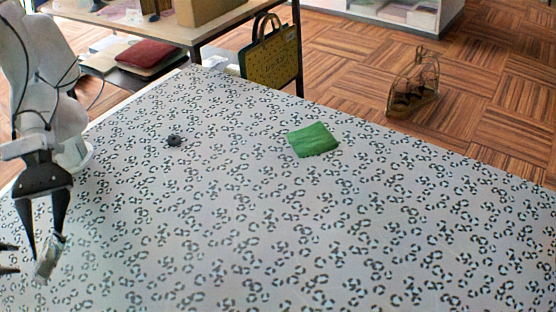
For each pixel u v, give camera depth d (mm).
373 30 3217
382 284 688
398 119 2283
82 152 973
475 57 2829
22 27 601
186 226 814
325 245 763
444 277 685
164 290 698
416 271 702
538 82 2551
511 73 2646
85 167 971
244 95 1177
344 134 1015
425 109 2346
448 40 3052
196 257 754
